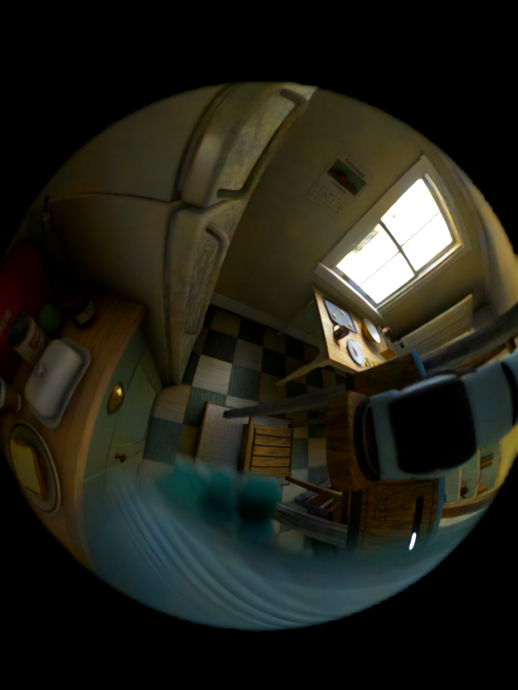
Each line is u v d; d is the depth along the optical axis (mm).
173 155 99
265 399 1419
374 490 206
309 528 284
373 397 231
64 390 165
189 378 1179
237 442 973
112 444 322
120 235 199
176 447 911
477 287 708
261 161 136
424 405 121
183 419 1024
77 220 131
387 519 150
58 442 130
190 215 194
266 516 52
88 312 222
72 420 167
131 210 163
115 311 297
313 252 1068
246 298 1556
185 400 1091
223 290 1480
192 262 279
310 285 1347
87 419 187
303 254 1096
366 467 172
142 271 283
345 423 200
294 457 1276
